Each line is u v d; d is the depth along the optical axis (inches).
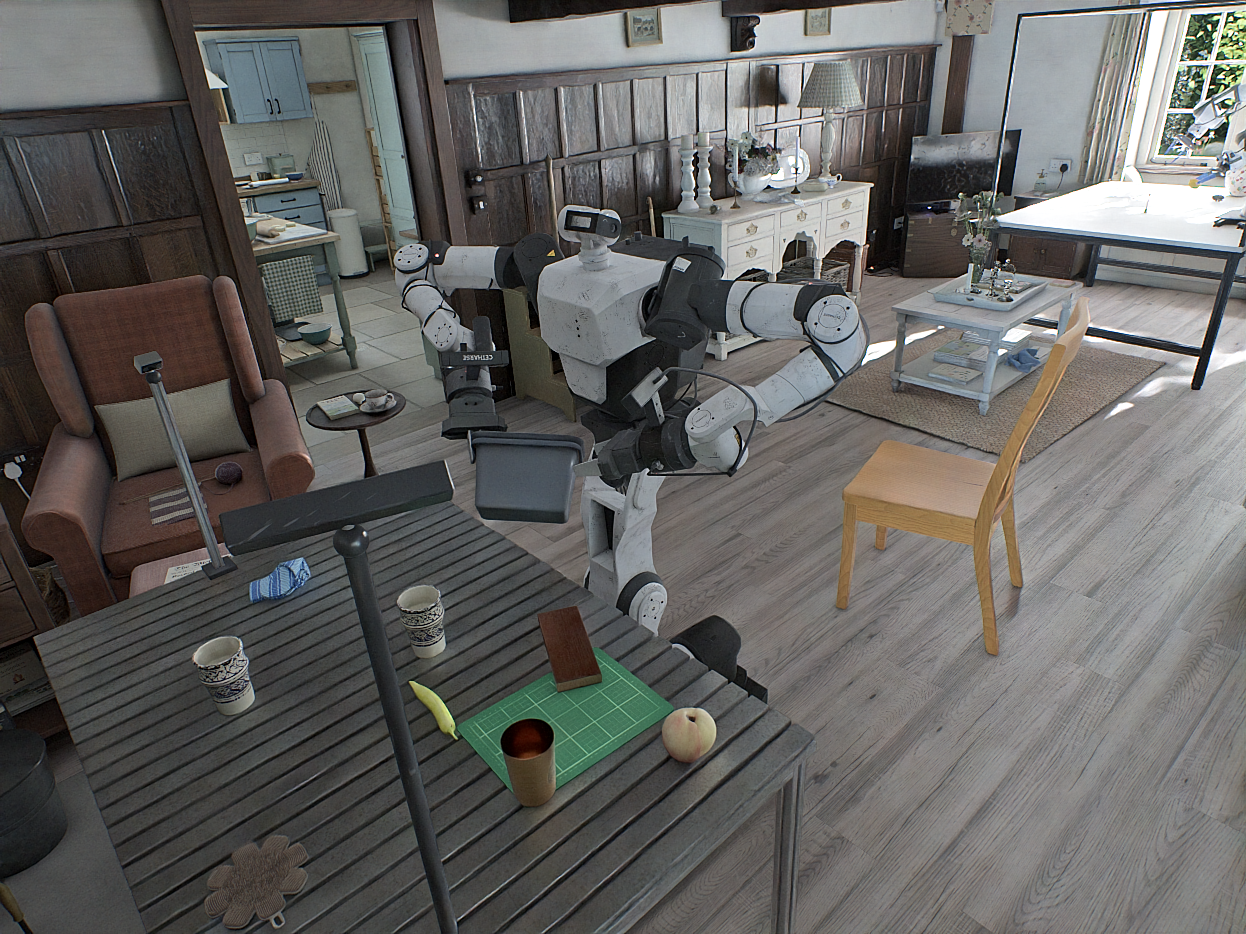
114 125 120.04
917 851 76.47
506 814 46.24
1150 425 154.55
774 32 208.28
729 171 211.31
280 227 197.07
